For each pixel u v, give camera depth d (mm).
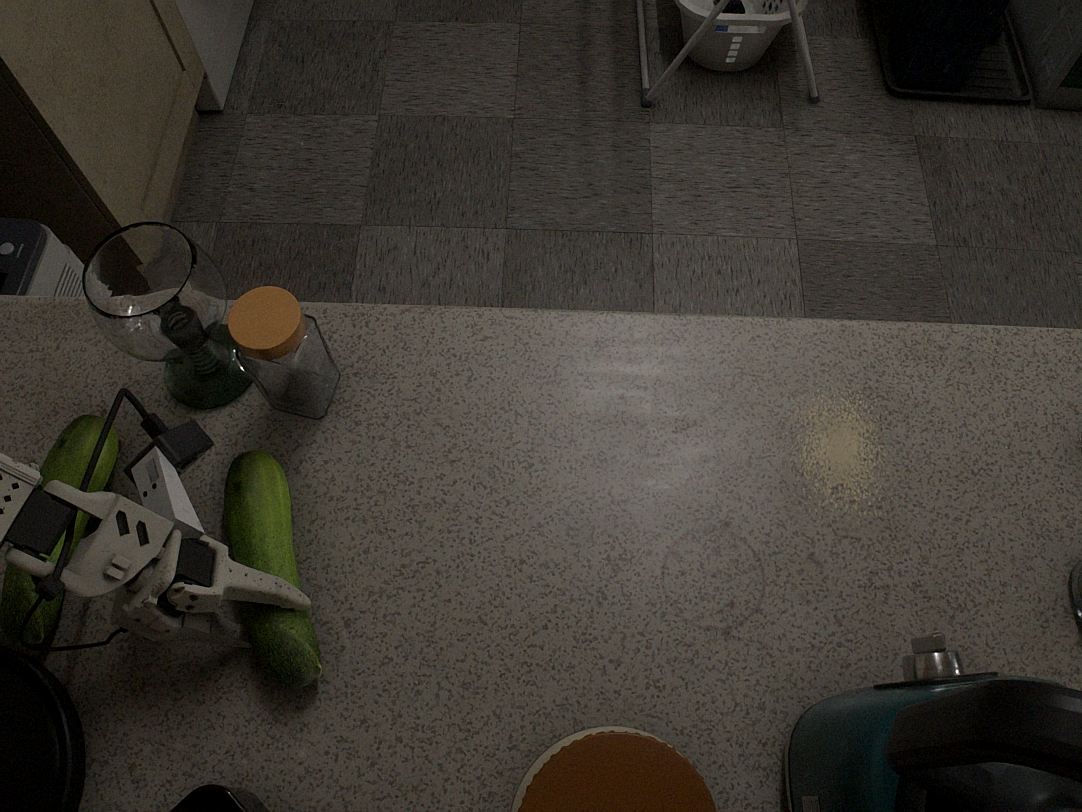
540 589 613
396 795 555
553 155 1920
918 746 309
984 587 614
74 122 1332
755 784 559
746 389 679
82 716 572
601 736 456
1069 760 240
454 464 652
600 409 671
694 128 1956
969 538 629
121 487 642
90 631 597
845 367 688
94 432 616
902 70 1973
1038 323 1750
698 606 608
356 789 556
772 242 1827
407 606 607
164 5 1613
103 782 555
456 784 558
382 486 644
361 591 611
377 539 627
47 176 1372
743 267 1800
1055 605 608
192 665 588
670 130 1953
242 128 1951
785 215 1857
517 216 1850
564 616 605
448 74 2021
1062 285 1790
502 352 692
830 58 2055
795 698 582
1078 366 690
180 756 563
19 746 548
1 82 1177
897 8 2035
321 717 575
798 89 2011
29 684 567
